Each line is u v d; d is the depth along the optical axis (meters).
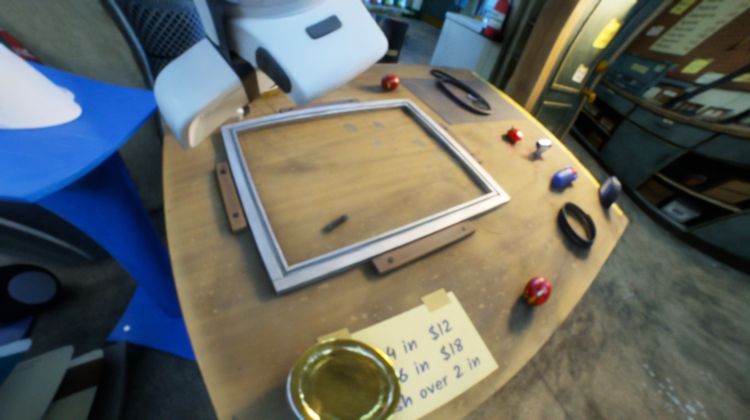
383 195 0.421
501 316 0.334
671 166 2.598
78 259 0.933
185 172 0.364
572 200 0.550
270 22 0.121
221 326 0.253
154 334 0.864
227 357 0.235
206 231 0.317
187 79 0.160
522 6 1.459
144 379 0.773
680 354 1.380
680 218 2.379
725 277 2.062
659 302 1.645
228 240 0.318
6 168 0.311
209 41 0.164
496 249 0.404
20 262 0.925
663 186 2.412
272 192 0.379
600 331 1.359
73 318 0.837
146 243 0.642
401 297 0.326
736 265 2.205
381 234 0.362
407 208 0.415
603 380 1.153
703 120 2.111
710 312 1.701
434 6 4.961
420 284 0.342
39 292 0.805
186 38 0.756
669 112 2.181
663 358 1.330
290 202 0.375
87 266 0.954
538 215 0.480
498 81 1.922
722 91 2.313
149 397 0.747
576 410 1.029
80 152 0.351
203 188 0.355
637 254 1.983
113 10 0.709
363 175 0.438
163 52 0.747
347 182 0.421
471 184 0.485
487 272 0.374
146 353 0.823
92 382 0.641
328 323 0.288
